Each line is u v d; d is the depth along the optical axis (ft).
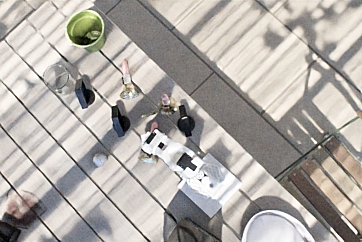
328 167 5.031
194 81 6.901
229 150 4.229
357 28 6.817
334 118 6.593
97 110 4.424
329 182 4.999
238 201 4.134
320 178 5.017
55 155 4.379
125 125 4.315
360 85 6.651
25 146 4.425
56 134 4.418
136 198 4.227
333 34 6.834
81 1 4.662
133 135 4.343
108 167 4.307
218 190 3.889
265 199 4.114
